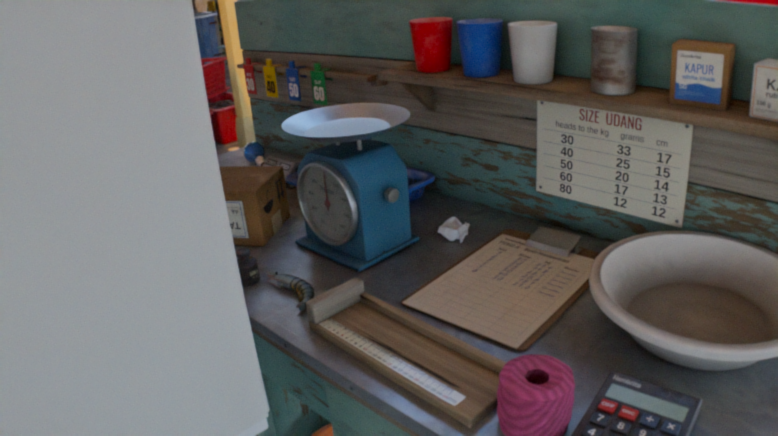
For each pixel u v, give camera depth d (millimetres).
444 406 707
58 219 435
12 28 377
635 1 895
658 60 902
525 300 917
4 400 428
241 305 583
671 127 922
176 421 556
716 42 793
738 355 637
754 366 712
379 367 790
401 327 865
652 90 907
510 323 865
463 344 791
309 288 992
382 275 1044
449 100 1258
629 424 624
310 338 885
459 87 1067
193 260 533
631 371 743
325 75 1430
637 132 971
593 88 911
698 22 831
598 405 659
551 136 1102
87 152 441
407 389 756
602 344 804
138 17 443
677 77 803
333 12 1426
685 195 942
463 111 1240
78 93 424
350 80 1465
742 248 869
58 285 446
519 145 1166
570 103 914
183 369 550
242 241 1192
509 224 1189
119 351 497
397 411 728
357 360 827
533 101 1107
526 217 1213
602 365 762
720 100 774
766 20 754
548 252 1053
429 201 1332
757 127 711
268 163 1572
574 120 1054
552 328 853
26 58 390
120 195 469
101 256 468
